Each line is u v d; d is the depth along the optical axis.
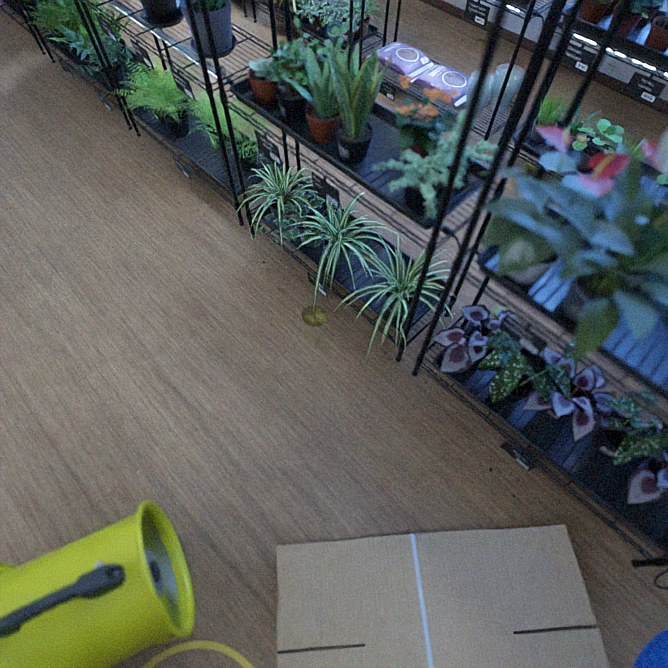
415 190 1.142
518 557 1.300
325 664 1.169
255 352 1.752
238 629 1.293
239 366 1.721
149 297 1.882
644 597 1.340
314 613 1.226
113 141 2.394
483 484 1.503
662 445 1.175
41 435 1.579
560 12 0.634
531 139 2.216
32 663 0.955
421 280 1.283
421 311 1.695
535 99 1.033
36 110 2.527
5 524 1.432
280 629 1.207
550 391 1.372
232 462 1.536
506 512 1.459
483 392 1.529
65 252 2.003
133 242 2.035
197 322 1.821
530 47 2.850
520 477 1.516
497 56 2.840
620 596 1.341
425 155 1.261
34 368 1.712
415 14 3.104
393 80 2.698
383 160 1.318
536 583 1.267
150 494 1.481
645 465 1.325
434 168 1.142
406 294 1.611
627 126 2.486
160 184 2.229
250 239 2.049
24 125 2.459
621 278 0.929
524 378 1.462
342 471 1.522
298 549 1.306
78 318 1.827
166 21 1.688
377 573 1.276
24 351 1.748
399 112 1.176
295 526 1.434
